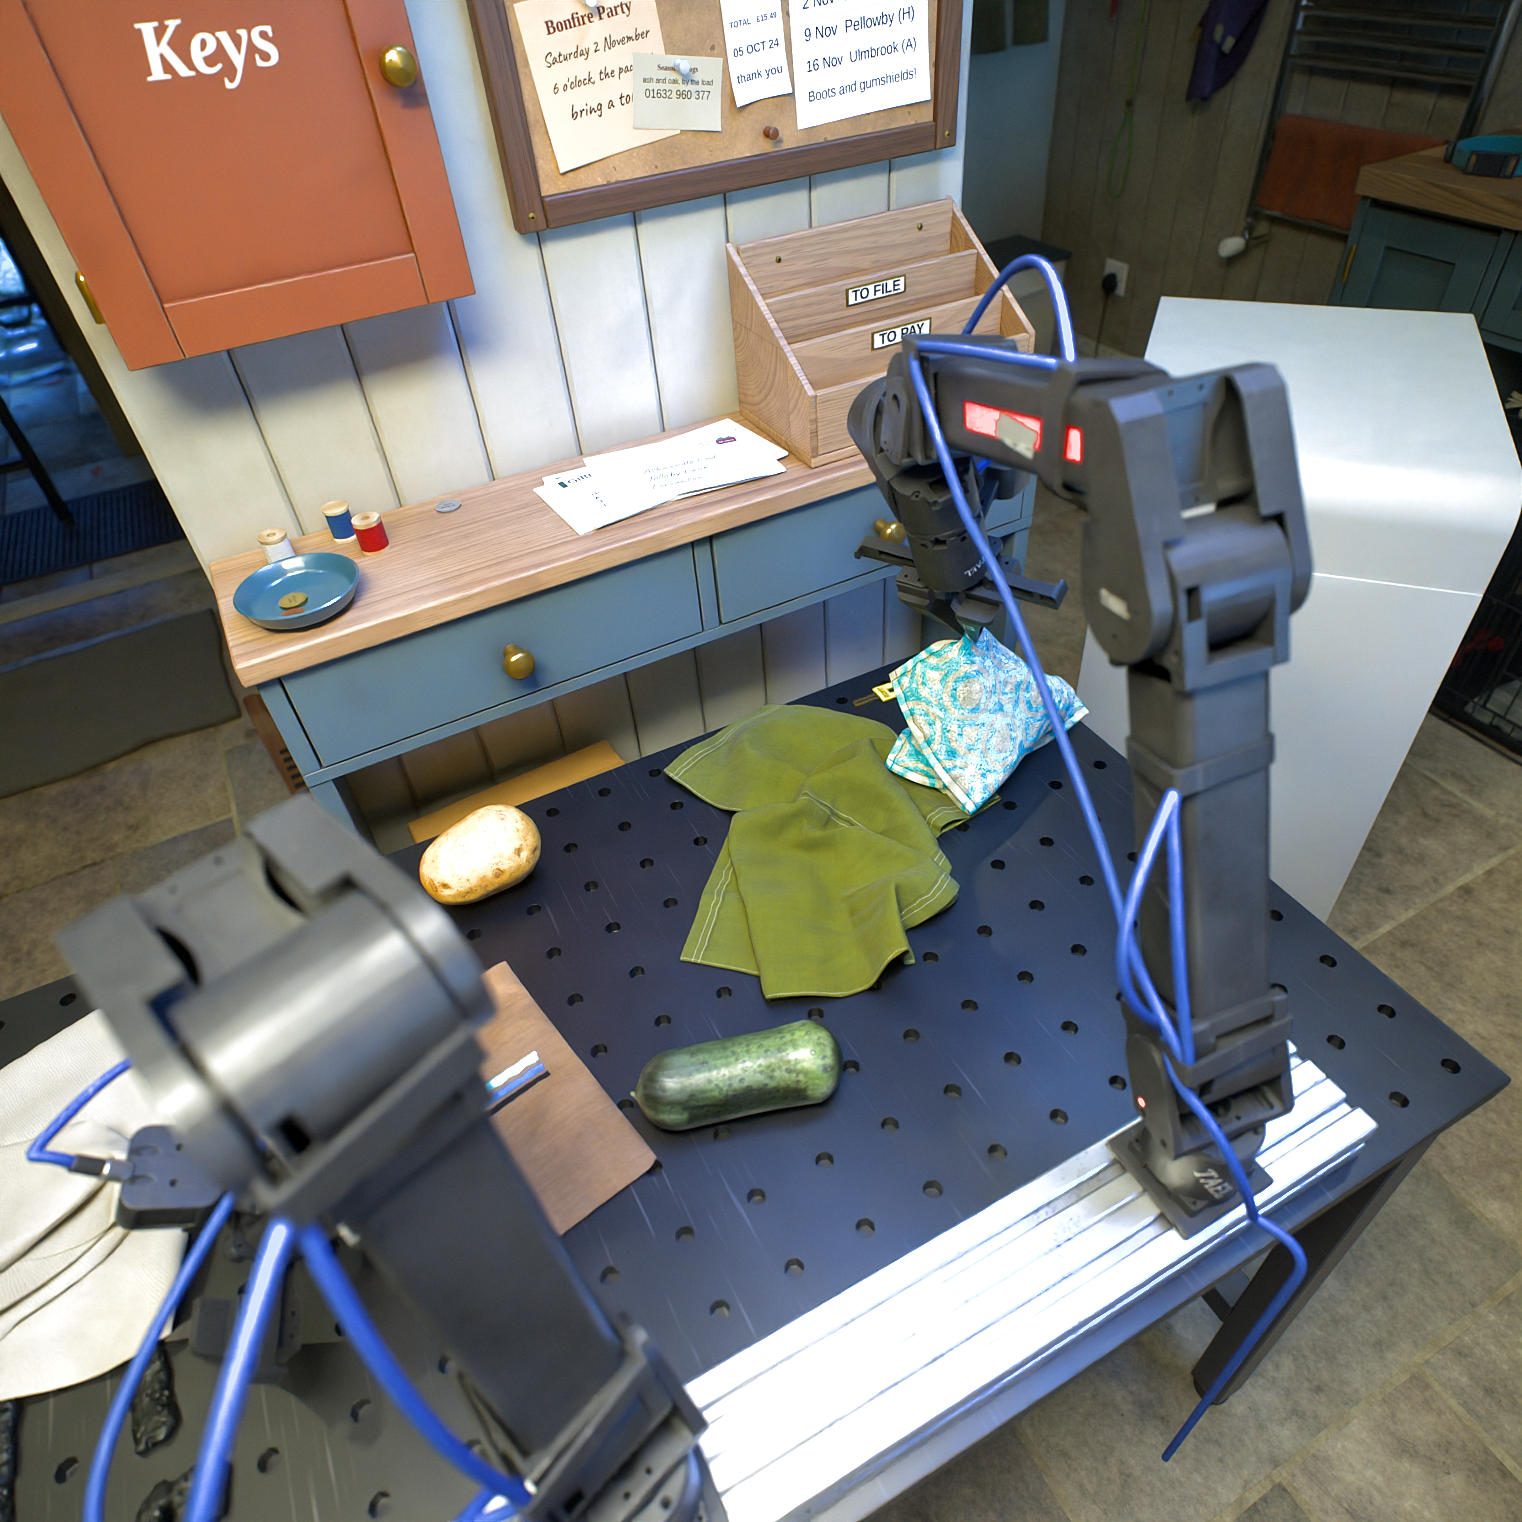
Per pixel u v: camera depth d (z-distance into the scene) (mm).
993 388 550
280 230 760
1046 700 565
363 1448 582
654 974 814
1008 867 875
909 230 1071
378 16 711
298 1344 576
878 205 1072
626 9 847
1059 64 2884
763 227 1026
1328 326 1271
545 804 965
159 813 2034
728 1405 558
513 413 1013
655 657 1045
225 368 869
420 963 292
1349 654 1106
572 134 880
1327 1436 1156
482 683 960
